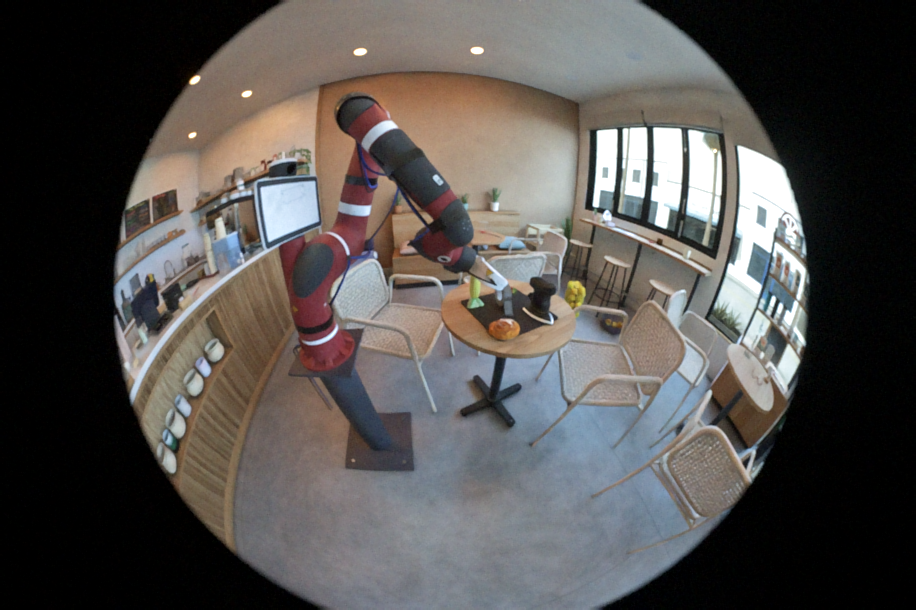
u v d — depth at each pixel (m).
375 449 0.916
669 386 1.146
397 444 0.981
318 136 1.899
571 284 1.995
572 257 3.169
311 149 1.970
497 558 0.400
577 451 0.903
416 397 1.307
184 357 0.451
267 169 1.771
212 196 1.426
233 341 0.888
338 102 0.285
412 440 1.025
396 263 2.499
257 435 0.763
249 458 0.584
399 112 2.039
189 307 0.485
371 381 1.395
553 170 2.825
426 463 0.902
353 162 0.498
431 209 0.422
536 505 0.655
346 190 0.526
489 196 2.876
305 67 0.916
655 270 1.869
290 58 0.611
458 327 0.799
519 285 1.125
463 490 0.767
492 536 0.522
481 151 2.530
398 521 0.578
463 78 1.907
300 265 0.424
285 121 1.591
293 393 1.168
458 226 0.447
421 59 1.442
